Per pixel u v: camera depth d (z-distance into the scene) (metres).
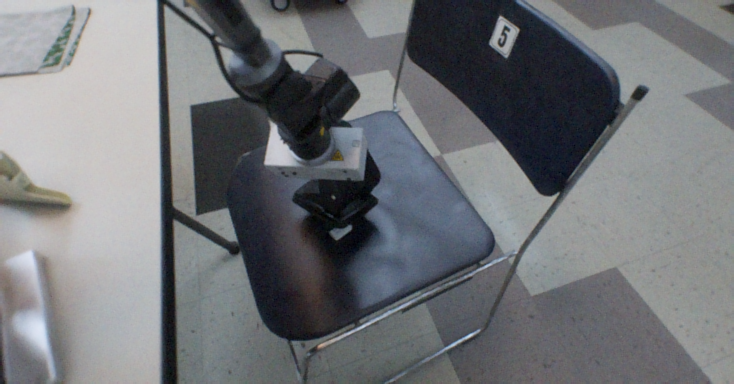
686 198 1.388
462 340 1.029
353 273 0.678
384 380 0.976
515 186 1.405
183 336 1.036
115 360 0.306
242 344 1.025
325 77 0.435
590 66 0.519
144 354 0.309
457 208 0.774
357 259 0.697
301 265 0.686
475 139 1.563
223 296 1.109
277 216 0.756
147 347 0.313
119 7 0.674
